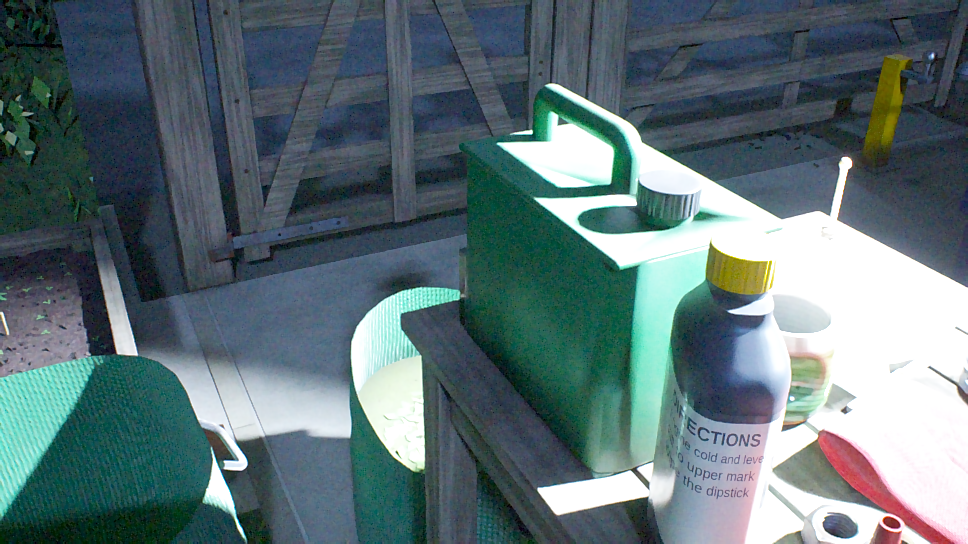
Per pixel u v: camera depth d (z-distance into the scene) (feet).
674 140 10.175
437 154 8.292
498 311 2.467
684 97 9.957
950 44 11.595
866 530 1.931
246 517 5.400
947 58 11.687
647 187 1.990
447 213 9.339
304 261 8.352
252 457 5.899
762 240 1.623
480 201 2.420
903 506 2.066
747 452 1.631
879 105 10.319
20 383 4.171
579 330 2.057
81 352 5.534
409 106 7.894
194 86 7.044
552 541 2.255
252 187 7.561
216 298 7.728
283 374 6.741
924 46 11.432
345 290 7.880
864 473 2.163
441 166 10.502
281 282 7.993
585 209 2.094
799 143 11.352
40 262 6.533
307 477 5.737
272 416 6.289
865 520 2.058
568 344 2.123
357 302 7.699
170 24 6.757
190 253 7.657
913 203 9.723
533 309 2.259
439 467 2.876
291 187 7.719
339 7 7.207
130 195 9.663
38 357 5.450
